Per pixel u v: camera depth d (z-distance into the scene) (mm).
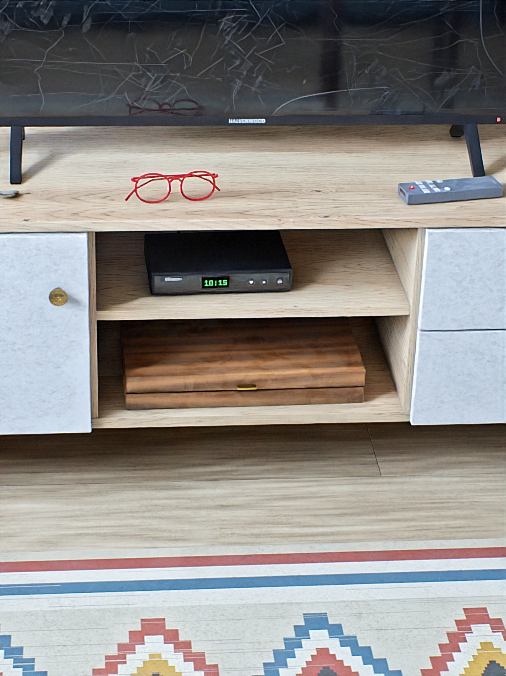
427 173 2622
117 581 2476
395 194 2543
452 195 2516
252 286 2574
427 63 2597
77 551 2541
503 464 2807
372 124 2638
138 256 2693
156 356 2651
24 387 2536
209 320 2767
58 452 2800
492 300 2539
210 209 2472
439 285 2519
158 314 2530
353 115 2627
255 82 2586
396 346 2689
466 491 2730
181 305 2542
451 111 2639
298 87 2596
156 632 2372
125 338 2702
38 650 2329
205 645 2349
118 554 2537
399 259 2649
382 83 2606
